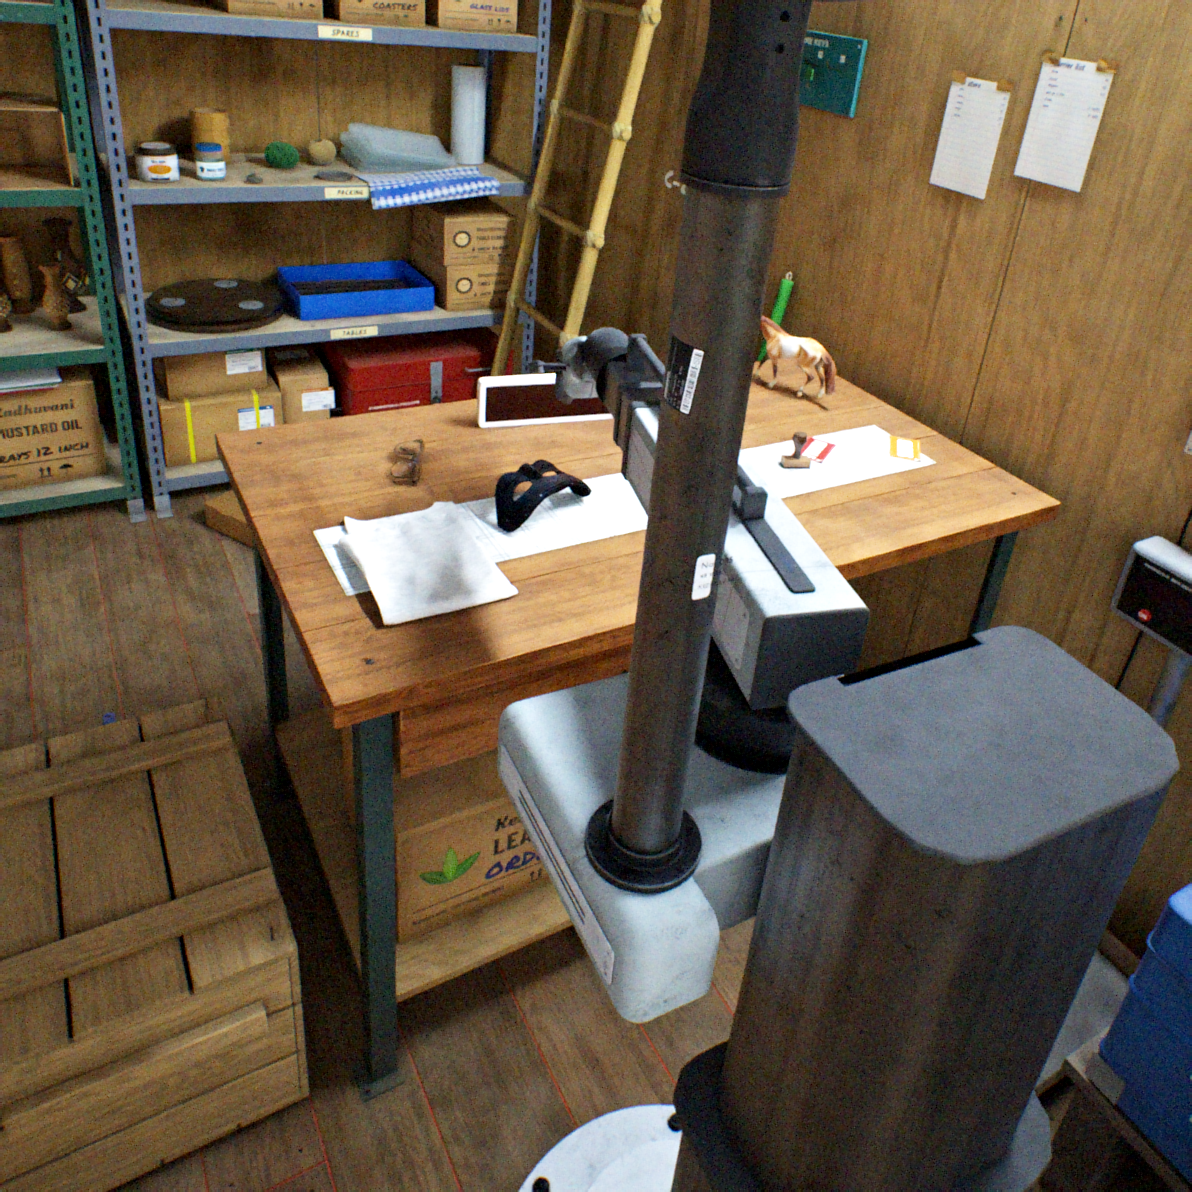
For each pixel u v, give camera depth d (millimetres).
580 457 1740
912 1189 728
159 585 2578
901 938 583
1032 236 1827
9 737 2062
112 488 2805
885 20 2054
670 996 701
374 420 1788
